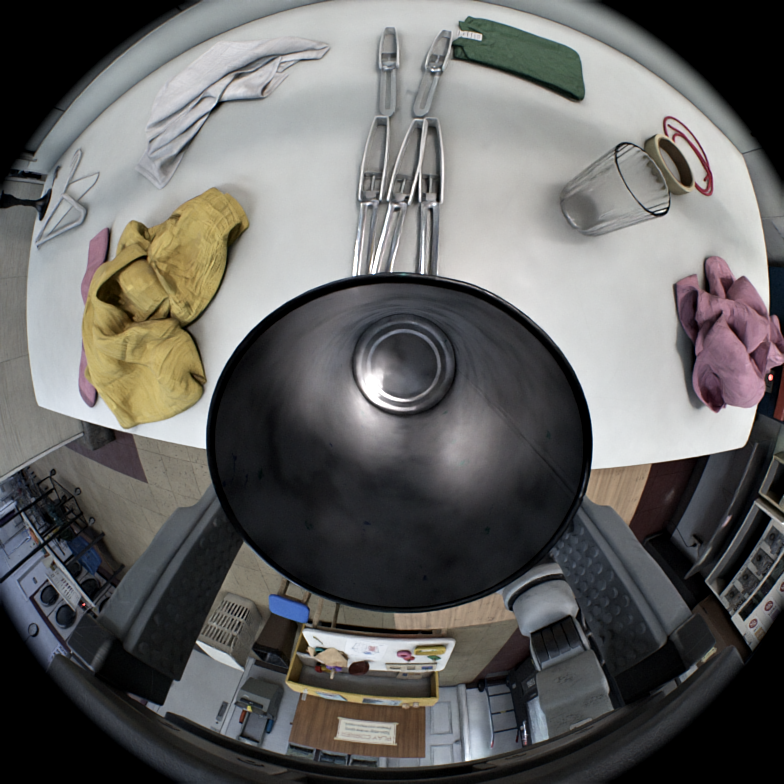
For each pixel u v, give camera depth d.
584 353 0.237
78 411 0.304
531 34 0.101
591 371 0.242
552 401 0.067
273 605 1.280
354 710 1.095
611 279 0.213
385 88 0.163
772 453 0.470
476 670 2.024
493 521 0.093
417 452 0.185
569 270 0.216
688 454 0.262
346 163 0.199
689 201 0.159
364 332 0.242
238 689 1.753
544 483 0.076
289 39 0.114
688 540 1.064
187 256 0.200
